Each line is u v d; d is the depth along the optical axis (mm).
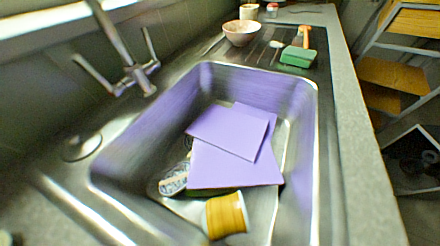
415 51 837
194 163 353
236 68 455
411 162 934
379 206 190
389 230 173
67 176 230
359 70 1155
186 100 459
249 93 501
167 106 387
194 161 358
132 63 304
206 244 231
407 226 850
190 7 549
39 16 273
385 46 898
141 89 340
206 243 236
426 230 835
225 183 316
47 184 221
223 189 328
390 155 1097
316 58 460
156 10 423
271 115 509
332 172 218
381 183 208
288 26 676
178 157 426
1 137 235
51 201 208
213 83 537
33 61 243
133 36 383
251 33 486
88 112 331
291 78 403
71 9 306
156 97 355
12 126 242
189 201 347
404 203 927
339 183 207
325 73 398
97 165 254
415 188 982
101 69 337
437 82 1472
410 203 926
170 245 170
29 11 306
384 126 1190
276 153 423
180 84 414
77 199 207
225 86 526
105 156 268
